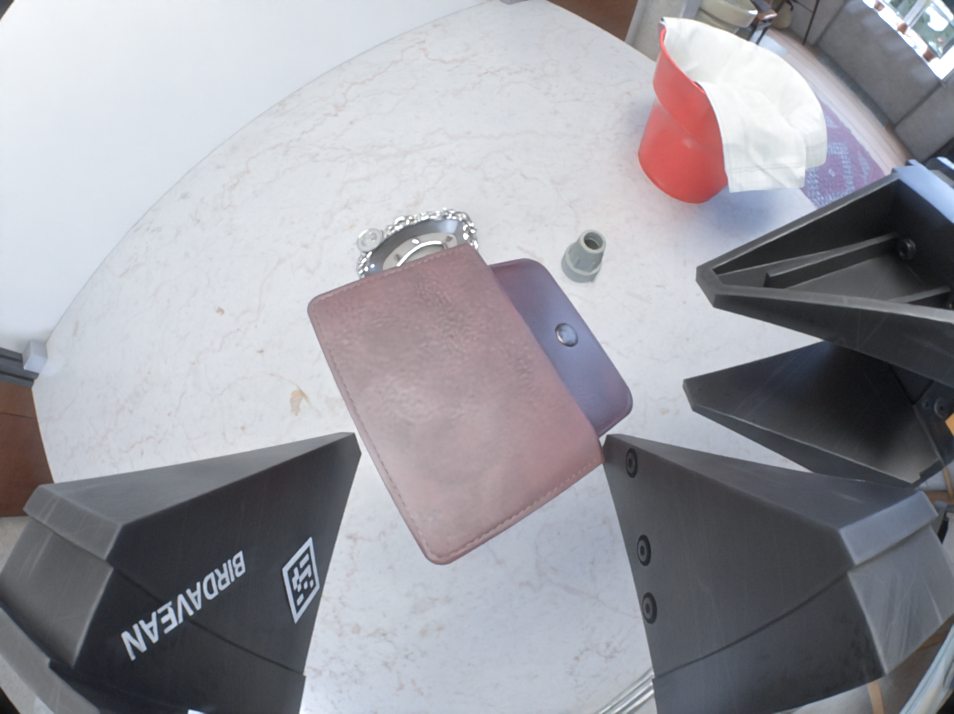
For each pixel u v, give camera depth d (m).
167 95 0.297
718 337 0.352
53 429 0.325
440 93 0.429
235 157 0.413
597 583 0.300
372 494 0.320
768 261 0.079
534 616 0.294
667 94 0.274
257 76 0.375
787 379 0.105
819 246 0.073
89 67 0.182
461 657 0.284
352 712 0.264
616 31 0.885
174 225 0.391
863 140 1.652
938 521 0.135
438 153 0.403
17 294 0.266
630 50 0.464
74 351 0.352
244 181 0.402
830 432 0.087
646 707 0.262
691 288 0.365
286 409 0.337
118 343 0.354
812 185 1.474
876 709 0.298
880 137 1.699
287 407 0.338
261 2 0.284
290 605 0.063
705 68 0.293
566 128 0.414
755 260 0.079
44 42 0.110
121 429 0.329
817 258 0.067
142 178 0.355
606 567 0.303
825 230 0.069
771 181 0.247
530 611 0.295
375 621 0.292
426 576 0.303
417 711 0.267
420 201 0.387
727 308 0.079
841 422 0.087
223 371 0.346
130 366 0.347
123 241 0.390
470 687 0.275
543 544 0.310
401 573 0.304
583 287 0.364
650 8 0.823
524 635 0.289
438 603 0.297
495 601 0.298
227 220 0.389
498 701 0.271
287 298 0.363
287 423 0.334
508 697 0.272
